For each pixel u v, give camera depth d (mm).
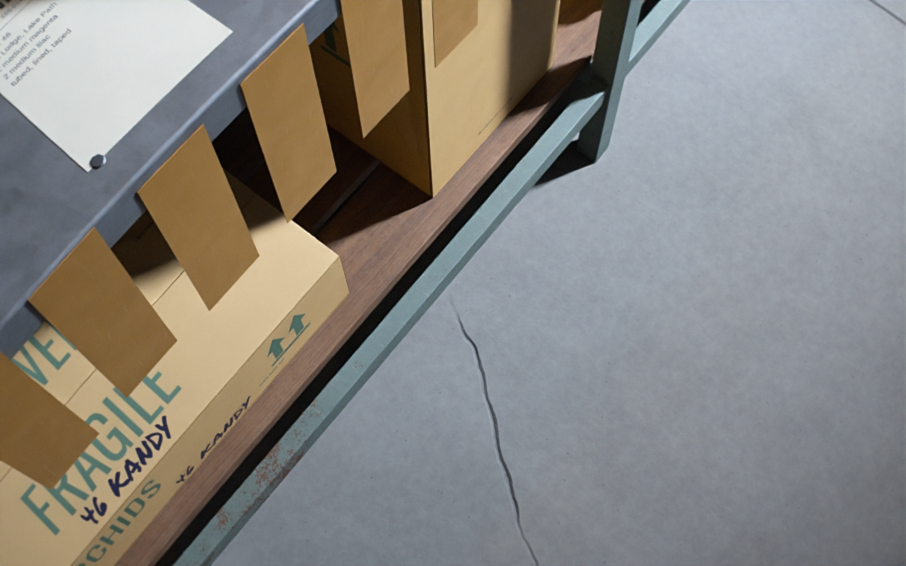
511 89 1192
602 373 1335
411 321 1174
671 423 1307
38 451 547
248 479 1093
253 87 519
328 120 1224
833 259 1394
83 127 492
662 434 1302
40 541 943
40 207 476
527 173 1232
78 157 485
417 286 1177
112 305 529
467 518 1265
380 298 1161
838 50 1535
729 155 1459
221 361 1015
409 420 1315
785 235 1409
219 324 1030
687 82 1509
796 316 1361
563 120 1260
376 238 1179
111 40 513
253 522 1265
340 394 1129
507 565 1241
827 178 1444
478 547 1250
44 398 521
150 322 576
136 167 483
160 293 1044
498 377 1335
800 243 1404
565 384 1330
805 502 1261
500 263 1398
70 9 523
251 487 1089
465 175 1209
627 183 1443
